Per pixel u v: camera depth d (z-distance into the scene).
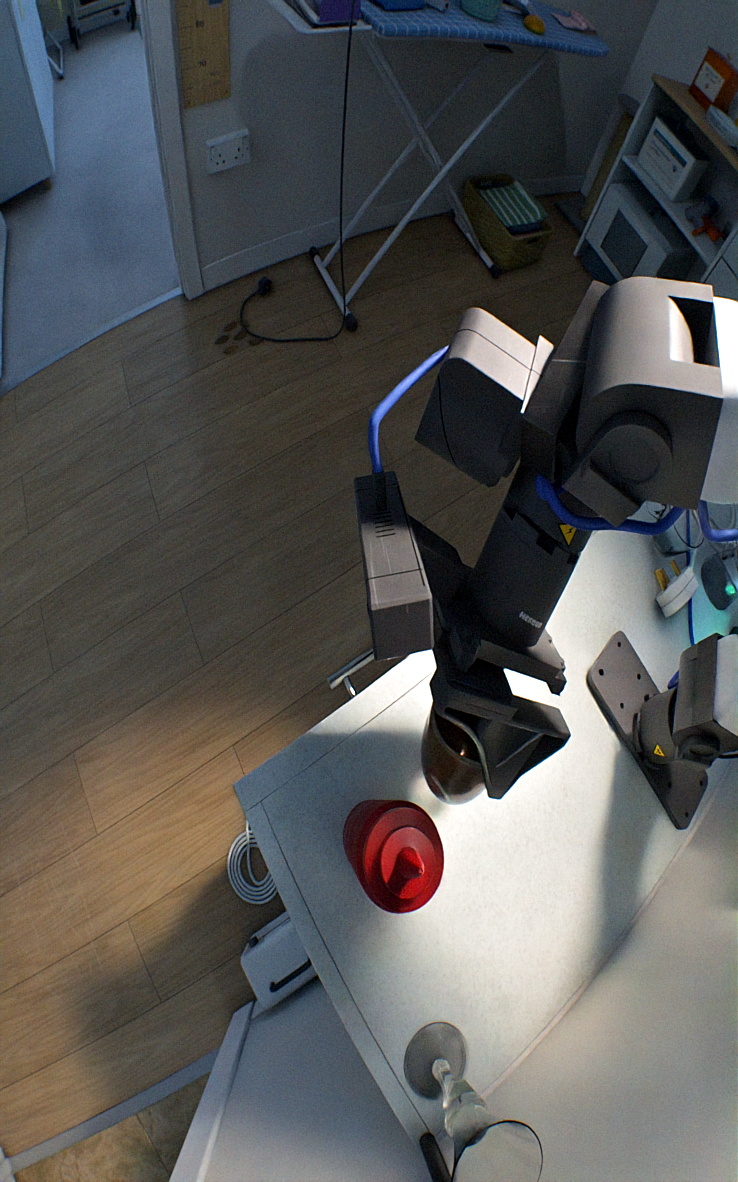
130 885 0.923
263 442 1.419
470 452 0.248
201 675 1.148
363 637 1.287
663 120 1.544
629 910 0.407
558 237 2.196
